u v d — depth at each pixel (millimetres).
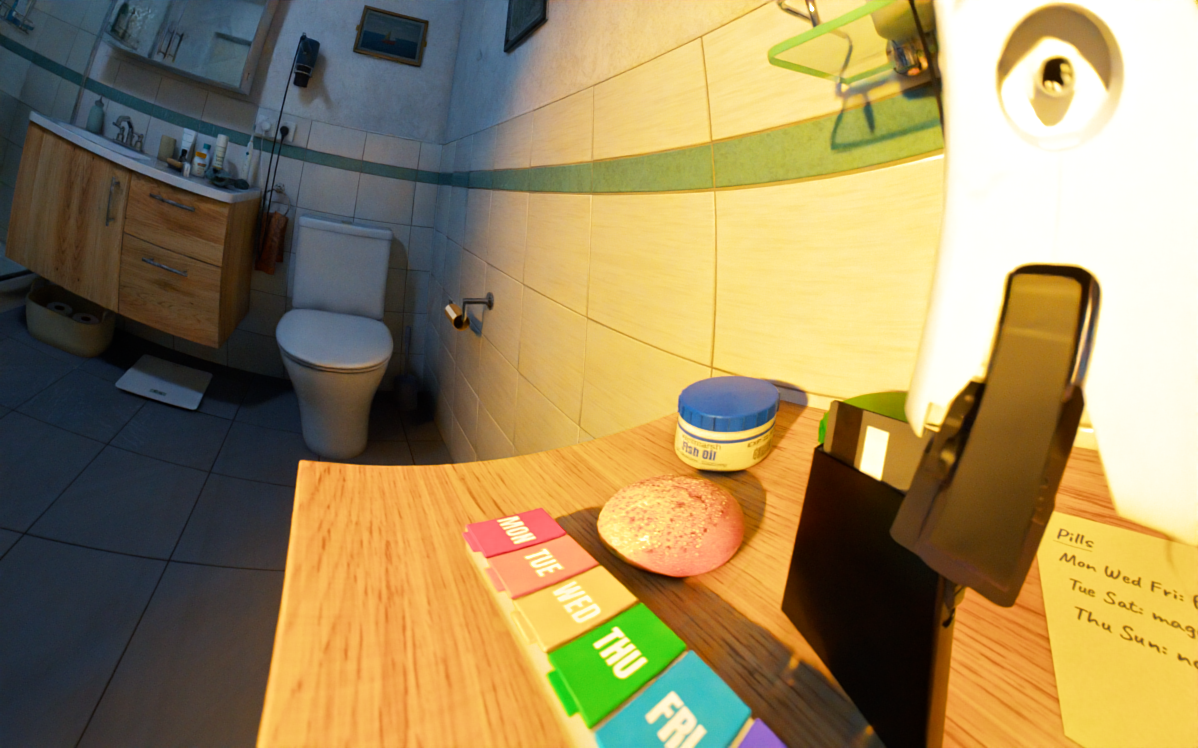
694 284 342
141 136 1023
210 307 700
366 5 1809
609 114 592
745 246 308
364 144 1549
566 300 535
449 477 125
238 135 1303
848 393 149
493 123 1131
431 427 869
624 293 430
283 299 1096
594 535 79
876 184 218
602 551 67
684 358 307
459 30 1998
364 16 1782
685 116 444
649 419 295
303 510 65
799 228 266
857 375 153
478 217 1020
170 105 1191
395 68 1766
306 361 635
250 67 1371
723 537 56
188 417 441
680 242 383
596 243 520
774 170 311
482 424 622
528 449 445
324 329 842
